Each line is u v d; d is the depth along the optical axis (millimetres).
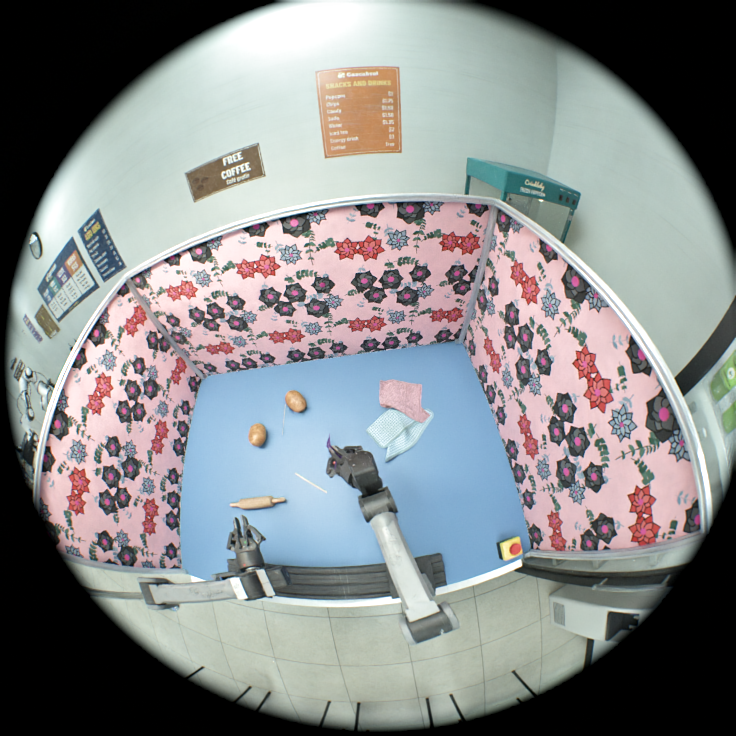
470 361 1074
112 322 486
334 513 711
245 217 1151
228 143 753
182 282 655
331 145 916
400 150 980
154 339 731
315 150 926
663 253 445
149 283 604
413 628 195
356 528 678
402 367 1071
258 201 1094
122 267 1052
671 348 507
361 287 837
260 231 602
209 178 878
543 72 386
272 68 451
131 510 400
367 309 923
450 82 616
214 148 744
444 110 773
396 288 861
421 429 889
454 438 861
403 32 338
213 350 953
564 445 483
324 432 900
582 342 411
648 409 232
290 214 567
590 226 874
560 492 476
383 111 781
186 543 568
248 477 781
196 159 751
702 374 159
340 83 616
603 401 355
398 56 488
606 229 764
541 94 545
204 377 1064
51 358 1229
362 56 482
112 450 413
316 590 506
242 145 792
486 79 560
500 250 674
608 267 842
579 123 527
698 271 263
